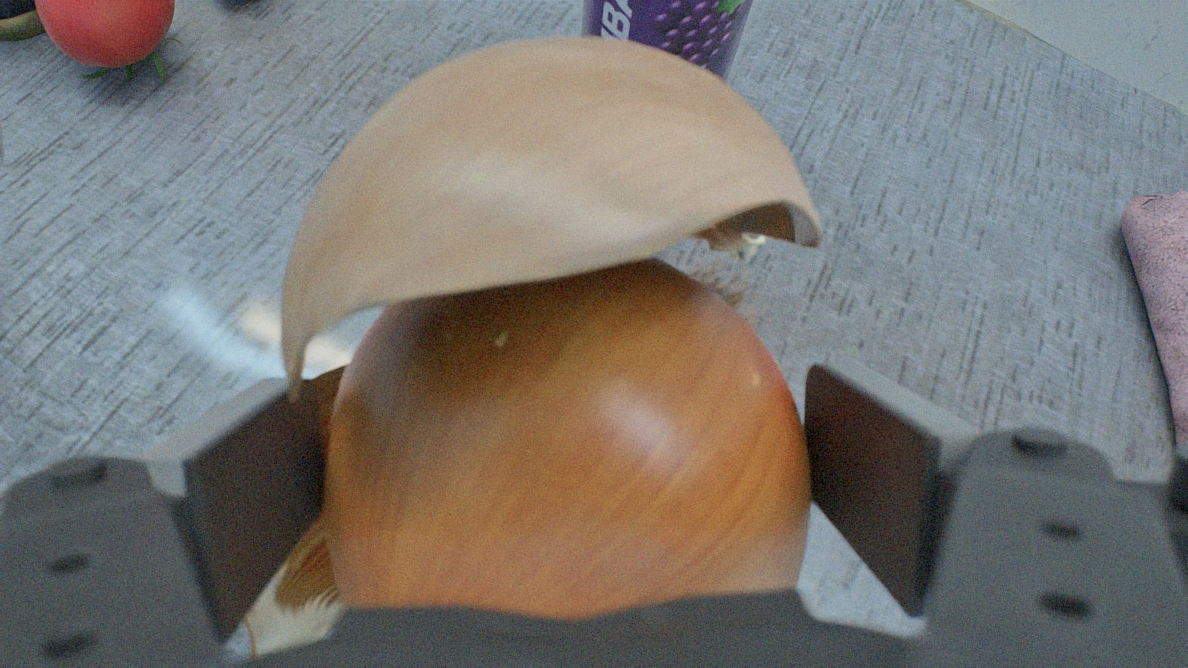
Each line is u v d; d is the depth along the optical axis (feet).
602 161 0.191
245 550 0.260
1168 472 0.918
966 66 1.257
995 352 0.984
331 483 0.317
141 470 0.207
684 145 0.202
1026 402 0.951
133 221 0.980
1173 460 0.206
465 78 0.217
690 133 0.205
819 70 1.217
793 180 0.237
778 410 0.307
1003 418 0.938
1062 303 1.032
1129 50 1.230
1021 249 1.072
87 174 1.012
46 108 1.065
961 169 1.138
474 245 0.184
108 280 0.935
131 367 0.881
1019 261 1.061
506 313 0.283
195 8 1.186
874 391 0.293
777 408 0.307
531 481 0.258
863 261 1.037
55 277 0.931
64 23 0.937
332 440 0.327
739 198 0.202
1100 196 1.139
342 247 0.204
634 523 0.257
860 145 1.143
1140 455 0.927
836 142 1.142
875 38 1.270
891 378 0.953
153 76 1.108
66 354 0.882
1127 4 1.171
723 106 0.229
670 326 0.290
